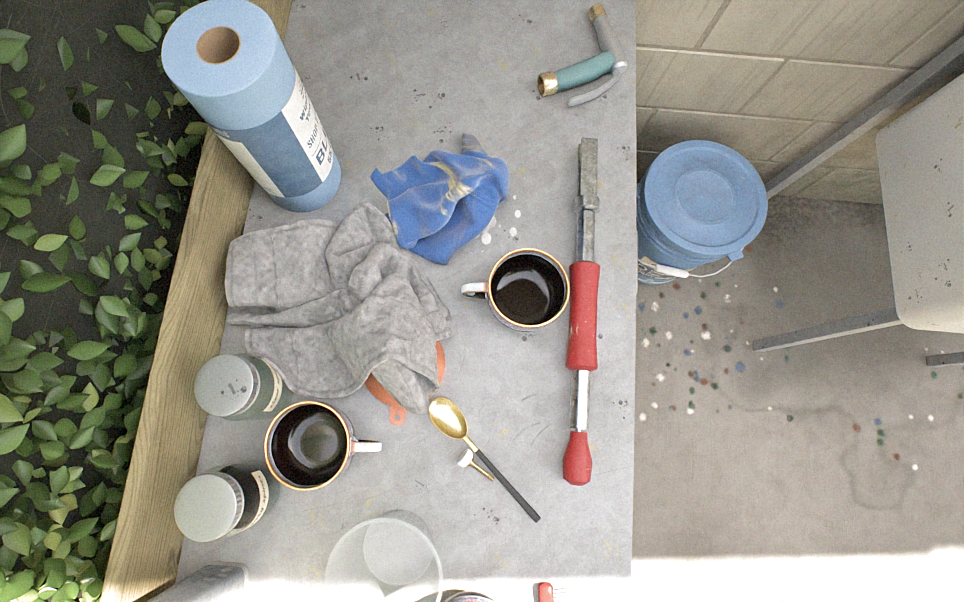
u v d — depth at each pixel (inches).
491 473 25.20
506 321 24.48
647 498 54.52
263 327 26.93
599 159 29.24
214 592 20.91
